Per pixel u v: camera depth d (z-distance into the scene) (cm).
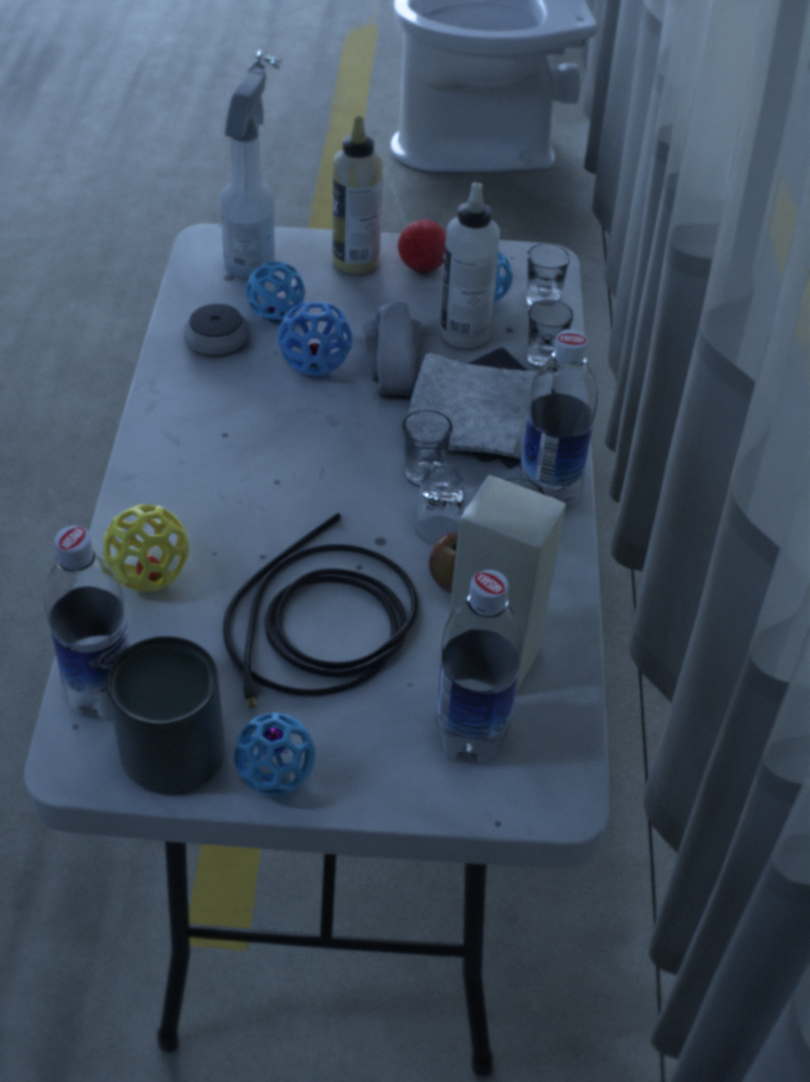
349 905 205.9
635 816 218.1
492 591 120.3
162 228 323.8
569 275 189.7
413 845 130.3
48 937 200.0
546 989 197.3
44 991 194.0
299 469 161.8
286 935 172.8
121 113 360.5
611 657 240.1
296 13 403.7
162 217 326.9
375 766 134.2
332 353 169.0
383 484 160.6
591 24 319.1
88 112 360.7
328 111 363.3
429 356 171.3
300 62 382.1
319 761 134.3
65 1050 187.9
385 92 371.4
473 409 166.1
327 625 146.0
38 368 287.8
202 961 198.6
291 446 164.4
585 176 345.4
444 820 130.2
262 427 166.5
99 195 333.0
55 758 133.3
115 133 353.4
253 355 175.7
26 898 204.3
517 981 198.1
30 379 285.4
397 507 158.1
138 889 206.3
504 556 128.1
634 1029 193.2
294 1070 187.6
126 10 403.5
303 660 142.3
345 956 200.1
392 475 161.6
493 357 174.9
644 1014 194.8
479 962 173.3
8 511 259.3
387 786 132.6
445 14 338.8
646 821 217.5
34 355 290.7
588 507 159.1
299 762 132.6
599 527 261.4
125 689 126.5
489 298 173.4
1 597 244.7
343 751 135.2
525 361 176.6
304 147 350.3
